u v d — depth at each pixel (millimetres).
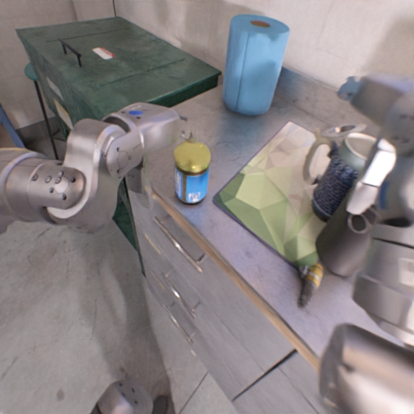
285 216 478
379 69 608
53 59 844
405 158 190
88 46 954
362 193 275
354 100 273
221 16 874
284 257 417
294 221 472
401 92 216
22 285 1233
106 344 1103
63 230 1460
